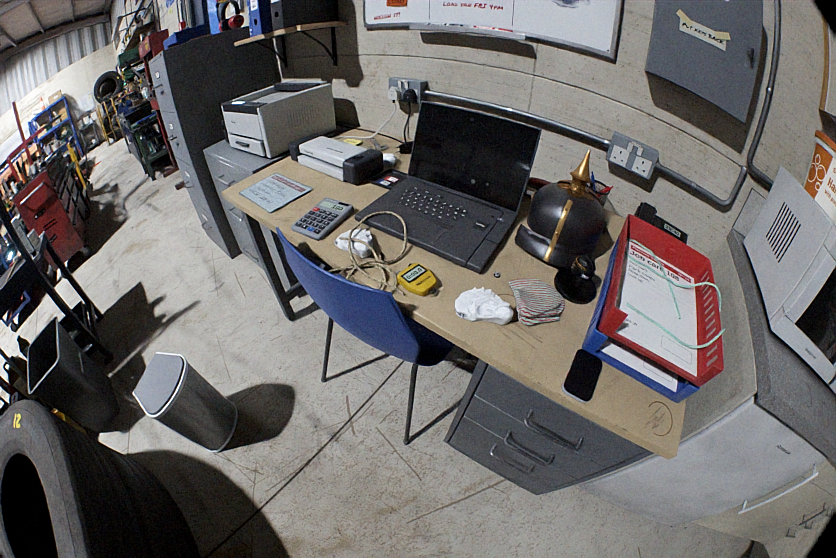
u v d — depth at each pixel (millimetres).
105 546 250
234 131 1120
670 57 398
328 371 1257
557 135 812
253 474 913
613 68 573
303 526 792
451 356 1312
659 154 625
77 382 730
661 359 387
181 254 1813
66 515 211
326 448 1018
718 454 348
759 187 417
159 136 3041
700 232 637
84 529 225
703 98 400
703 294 461
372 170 901
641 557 559
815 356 171
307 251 706
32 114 2926
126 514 420
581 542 690
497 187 744
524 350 499
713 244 617
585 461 531
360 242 647
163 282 1620
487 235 688
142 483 635
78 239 1642
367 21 902
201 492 817
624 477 618
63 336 770
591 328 478
